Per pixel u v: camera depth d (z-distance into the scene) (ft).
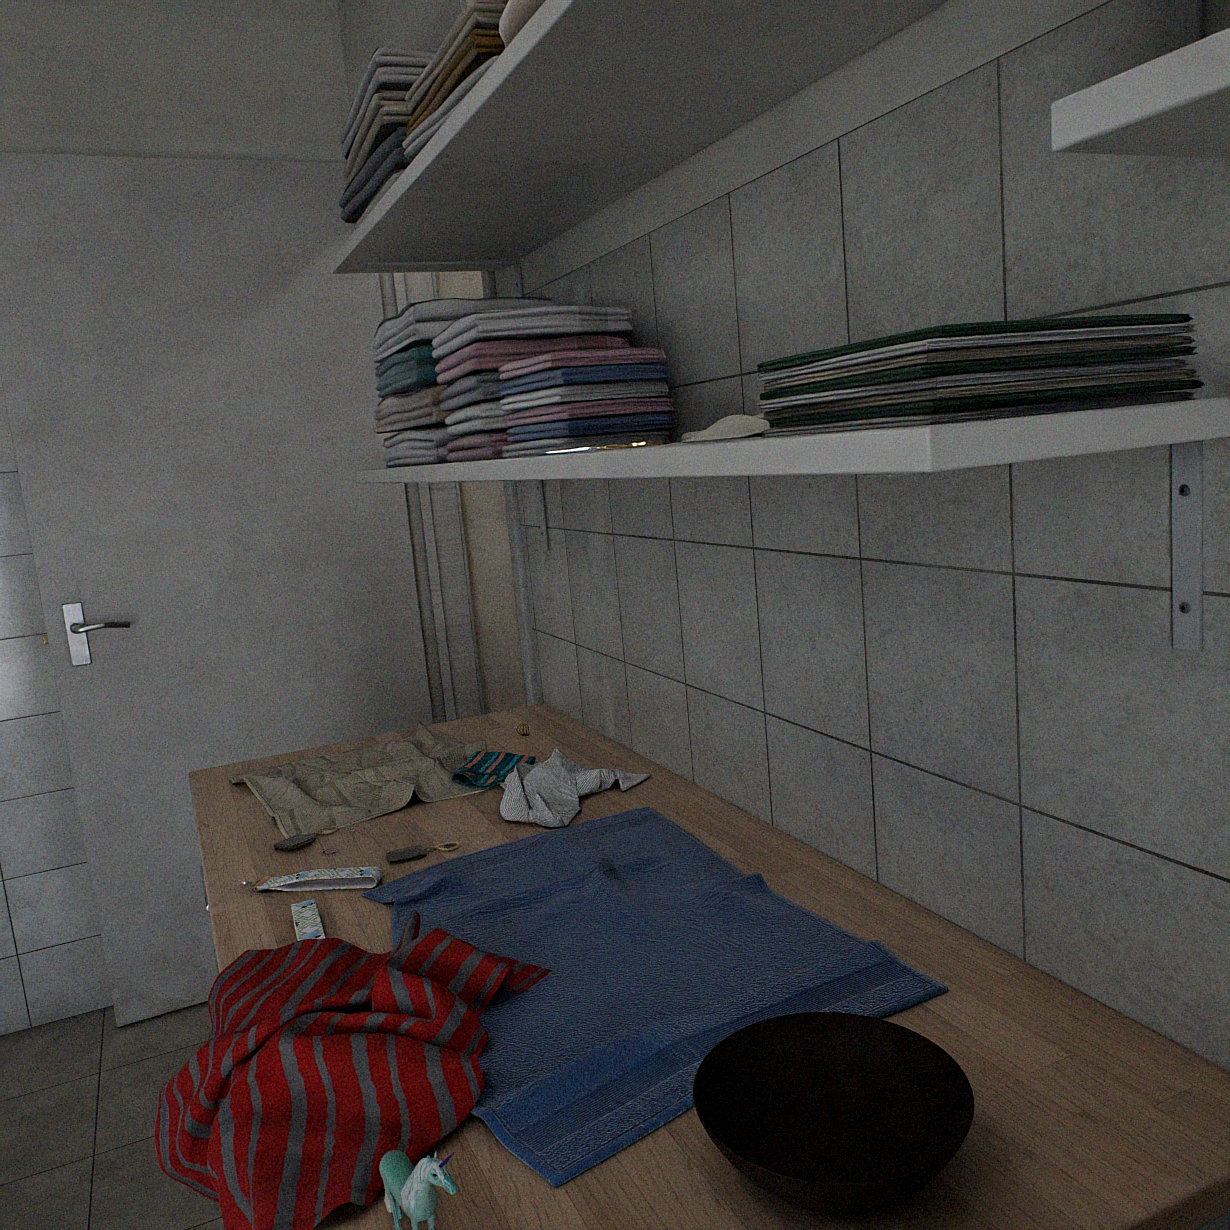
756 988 2.908
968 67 2.678
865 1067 2.410
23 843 8.492
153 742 8.393
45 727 8.469
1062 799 2.750
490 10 3.425
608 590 5.324
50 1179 6.720
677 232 4.155
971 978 2.883
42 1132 7.225
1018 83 2.543
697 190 3.971
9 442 8.152
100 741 8.219
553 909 3.473
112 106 8.200
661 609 4.791
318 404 8.700
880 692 3.393
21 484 7.800
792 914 3.330
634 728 5.279
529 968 3.129
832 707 3.655
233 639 8.587
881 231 3.068
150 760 8.397
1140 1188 2.063
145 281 8.033
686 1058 2.604
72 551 7.997
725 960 3.079
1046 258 2.544
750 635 4.096
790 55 2.984
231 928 3.639
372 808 4.720
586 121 3.419
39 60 7.967
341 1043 2.643
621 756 5.223
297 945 3.371
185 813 8.557
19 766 8.421
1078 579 2.597
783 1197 2.025
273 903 3.818
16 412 7.739
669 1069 2.567
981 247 2.727
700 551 4.369
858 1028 2.451
